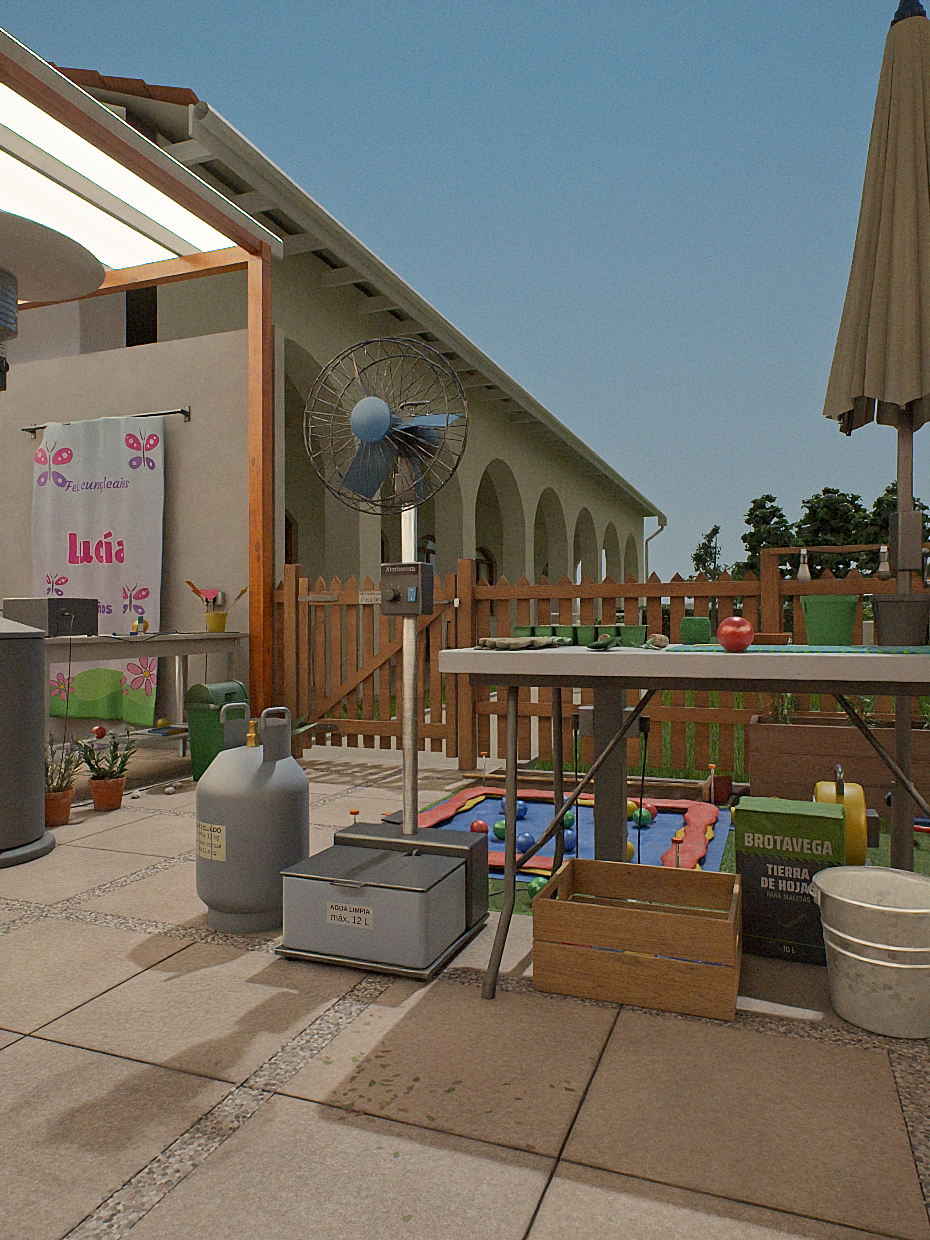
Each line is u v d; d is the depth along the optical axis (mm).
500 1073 1463
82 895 2433
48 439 5456
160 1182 1186
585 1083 1430
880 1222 1098
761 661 1514
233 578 5060
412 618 2187
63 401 5557
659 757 4134
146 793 3872
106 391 5425
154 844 2983
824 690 1529
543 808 3502
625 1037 1587
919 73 2152
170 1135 1292
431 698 4550
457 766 4546
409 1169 1209
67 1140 1281
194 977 1866
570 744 4296
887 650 1556
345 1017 1677
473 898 2078
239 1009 1711
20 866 2721
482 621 4473
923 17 2176
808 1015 1673
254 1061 1509
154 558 5198
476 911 2097
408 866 1996
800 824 1910
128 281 5207
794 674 1494
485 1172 1202
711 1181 1179
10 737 2752
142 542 5225
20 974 1885
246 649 5023
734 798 3707
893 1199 1141
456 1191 1162
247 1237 1077
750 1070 1469
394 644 4601
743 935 1982
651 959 1704
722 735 4028
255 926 2130
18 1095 1404
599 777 2284
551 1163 1221
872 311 2125
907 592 2200
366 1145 1265
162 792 3892
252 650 4853
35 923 2204
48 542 5434
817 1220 1109
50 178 4173
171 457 5234
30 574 5651
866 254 2201
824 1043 1561
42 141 4039
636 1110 1351
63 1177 1196
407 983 1828
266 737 2166
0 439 5759
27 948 2035
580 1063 1495
